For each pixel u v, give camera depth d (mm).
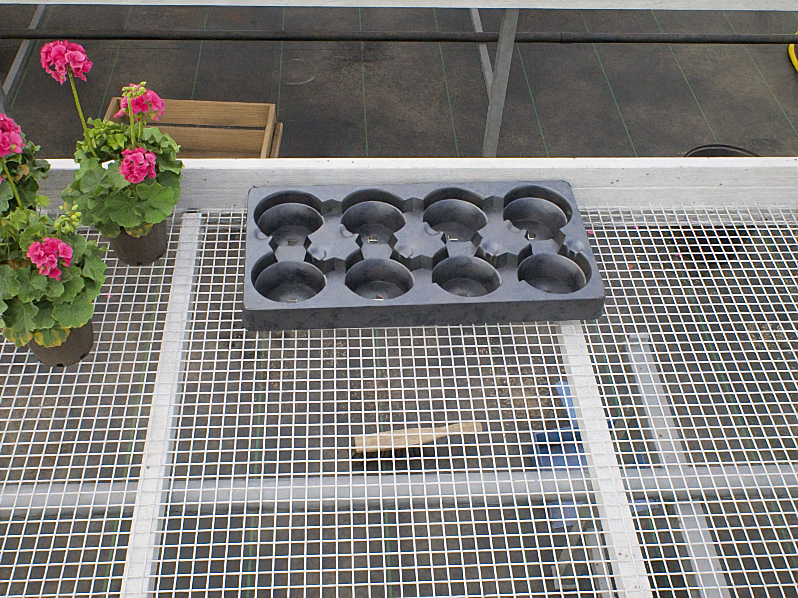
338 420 2094
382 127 2898
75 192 1219
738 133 2956
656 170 1442
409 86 3068
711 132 2953
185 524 1893
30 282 1066
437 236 1321
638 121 2980
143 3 1994
